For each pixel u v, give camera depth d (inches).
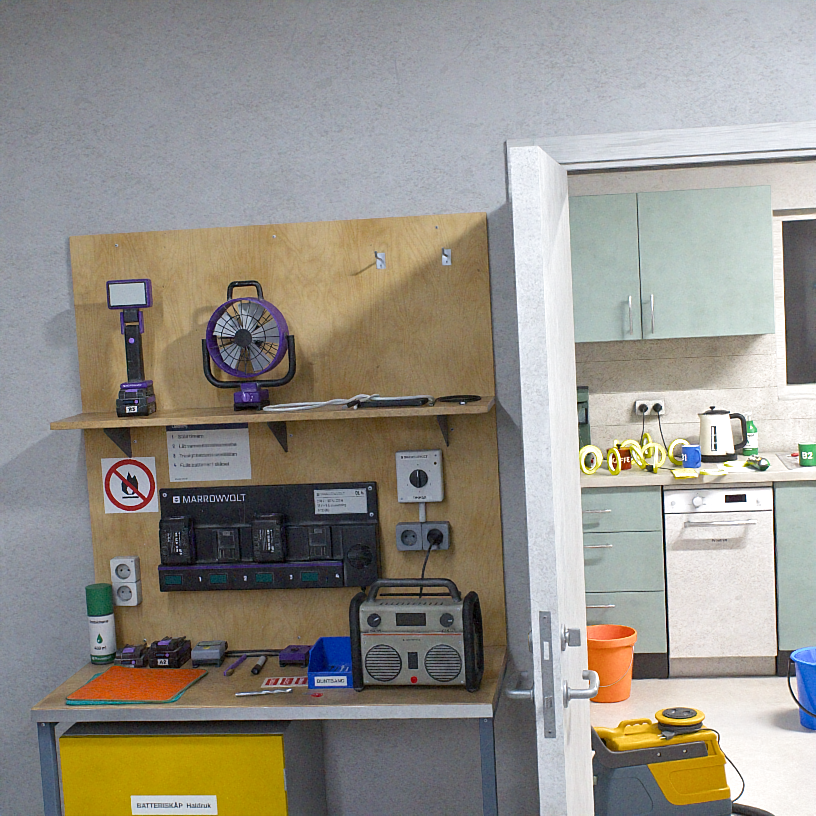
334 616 144.88
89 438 146.31
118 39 142.24
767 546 244.75
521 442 140.67
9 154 144.88
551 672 108.16
